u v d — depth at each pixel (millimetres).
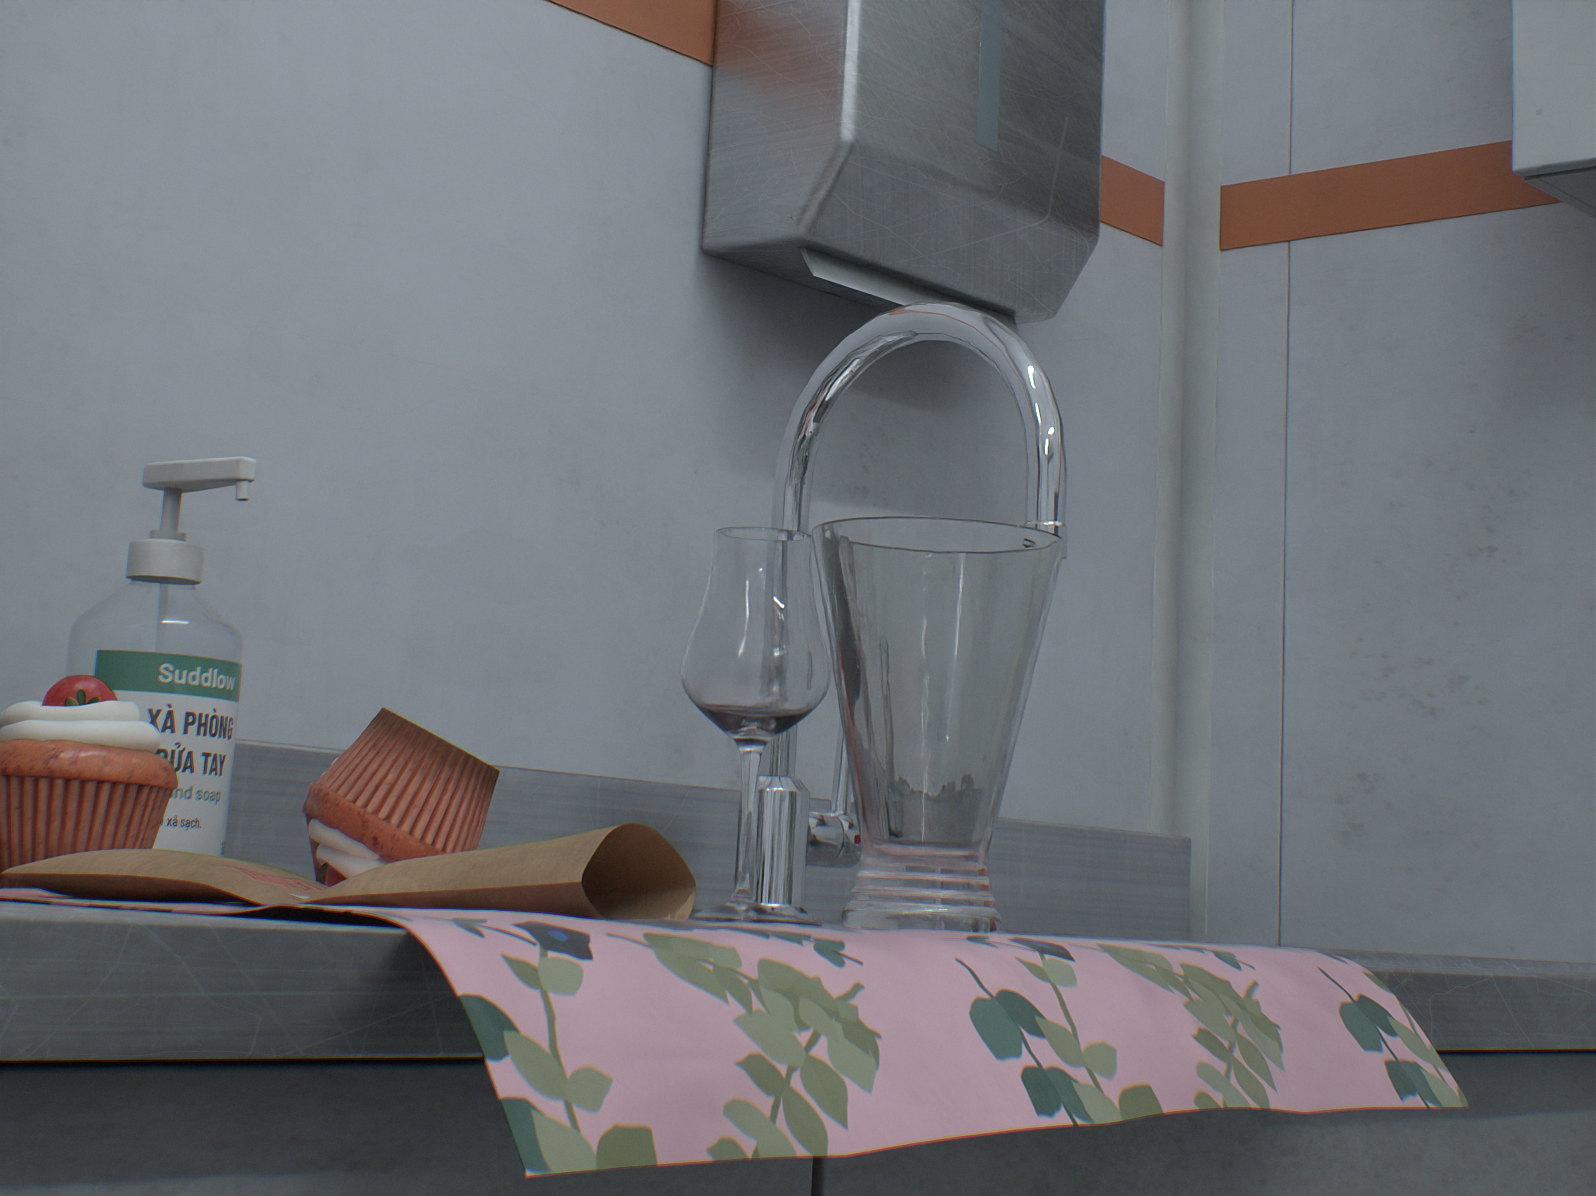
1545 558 1955
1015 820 1855
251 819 1359
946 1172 848
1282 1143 1002
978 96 1794
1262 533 2117
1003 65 1821
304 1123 659
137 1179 621
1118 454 2115
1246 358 2160
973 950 800
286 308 1492
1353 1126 1042
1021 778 1972
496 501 1599
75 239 1390
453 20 1612
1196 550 2152
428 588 1551
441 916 667
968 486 1959
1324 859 2024
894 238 1754
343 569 1504
